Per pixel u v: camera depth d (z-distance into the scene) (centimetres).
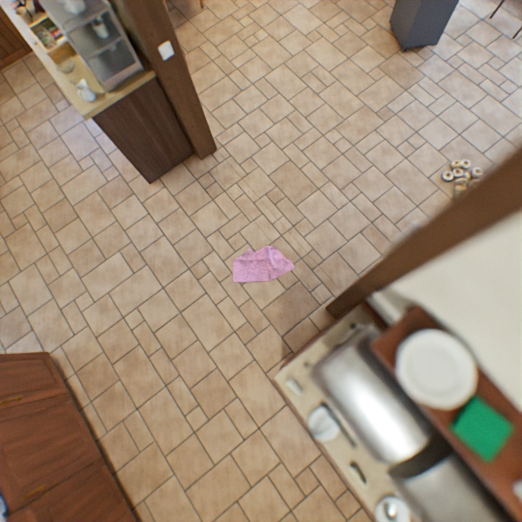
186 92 211.4
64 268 259.3
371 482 125.9
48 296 253.3
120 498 197.4
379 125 276.9
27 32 212.6
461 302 75.1
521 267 52.6
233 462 210.7
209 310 240.9
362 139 274.3
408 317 93.0
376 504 123.7
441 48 295.9
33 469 161.5
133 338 239.0
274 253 249.8
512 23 298.4
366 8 316.6
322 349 141.5
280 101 291.7
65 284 255.3
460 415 83.4
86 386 231.4
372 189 260.0
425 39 287.6
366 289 125.1
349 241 248.7
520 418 83.7
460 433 81.8
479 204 50.0
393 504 122.4
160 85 206.4
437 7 259.2
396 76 290.4
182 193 271.4
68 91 195.2
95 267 257.8
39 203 278.7
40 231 270.7
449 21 304.4
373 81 290.7
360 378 99.3
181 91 208.2
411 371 84.7
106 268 256.7
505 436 80.9
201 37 321.2
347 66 297.7
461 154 263.3
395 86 287.4
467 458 82.0
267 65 304.8
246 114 290.3
